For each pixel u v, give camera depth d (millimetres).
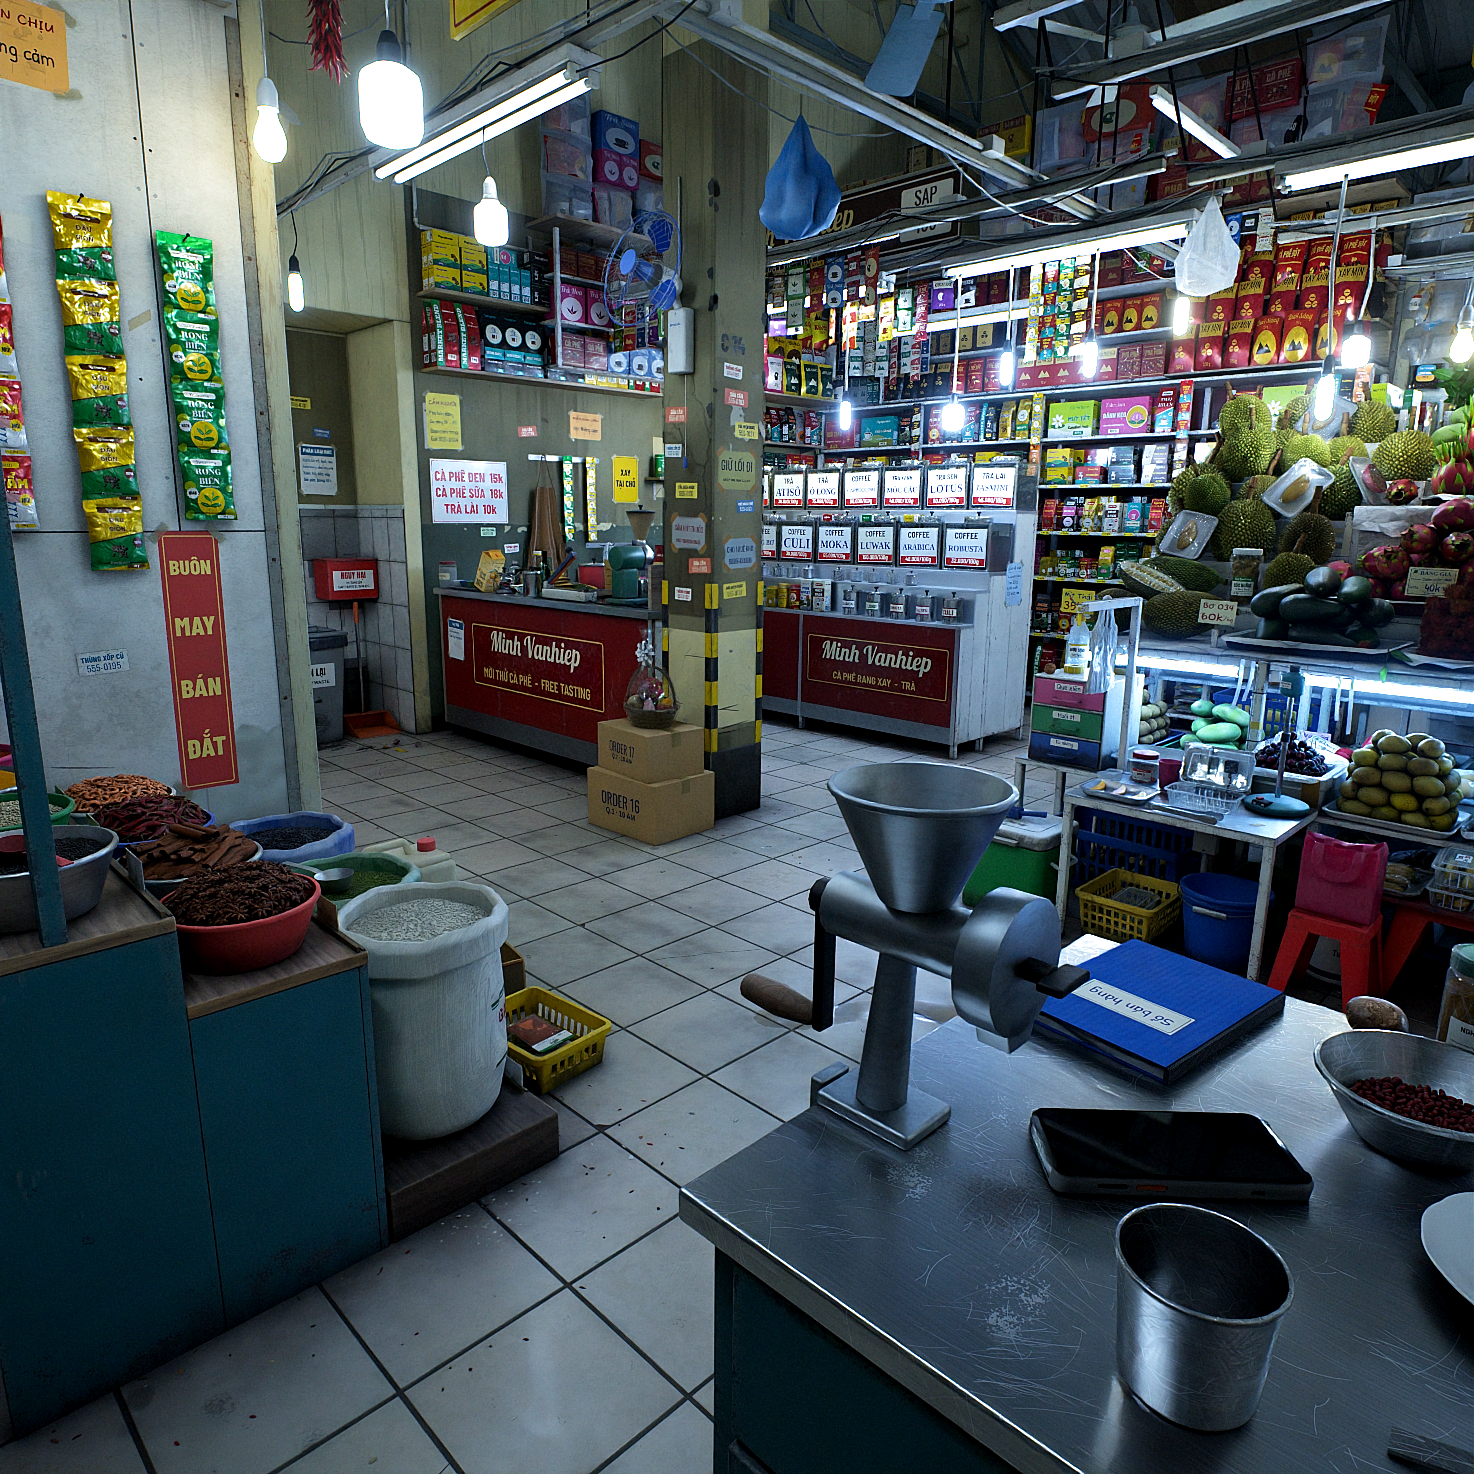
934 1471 528
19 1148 1286
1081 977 615
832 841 3914
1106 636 3059
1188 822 2688
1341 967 2438
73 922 1356
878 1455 558
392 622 5759
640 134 6200
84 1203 1353
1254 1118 705
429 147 3260
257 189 2278
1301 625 3114
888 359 7247
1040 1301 559
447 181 5364
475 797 4481
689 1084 2223
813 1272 580
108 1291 1392
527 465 5995
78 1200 1347
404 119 1667
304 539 5699
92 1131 1347
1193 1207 530
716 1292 671
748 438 3970
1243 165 3607
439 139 3208
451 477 5649
